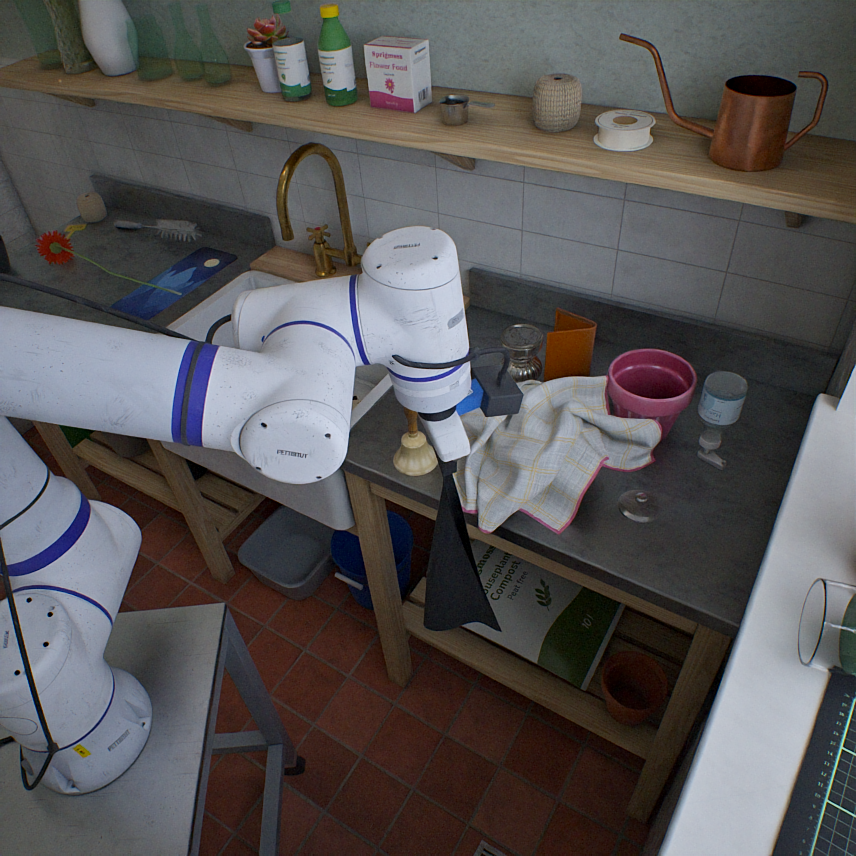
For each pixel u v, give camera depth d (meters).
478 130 1.142
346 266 1.755
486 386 0.853
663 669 1.632
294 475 0.653
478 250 1.511
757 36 0.992
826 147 0.992
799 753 0.573
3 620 0.936
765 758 0.573
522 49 1.194
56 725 0.941
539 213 1.374
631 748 1.509
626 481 1.170
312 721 1.842
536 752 1.734
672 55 1.072
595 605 1.701
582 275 1.408
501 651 1.700
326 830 1.644
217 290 1.745
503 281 1.504
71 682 0.933
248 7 1.444
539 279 1.471
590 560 1.062
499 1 1.164
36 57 1.810
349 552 2.103
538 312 1.504
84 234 2.040
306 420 0.607
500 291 1.525
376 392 1.399
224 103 1.359
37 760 1.007
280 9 1.225
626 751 1.715
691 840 0.534
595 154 1.034
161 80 1.519
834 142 1.003
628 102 1.153
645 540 1.080
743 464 1.175
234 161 1.758
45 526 0.966
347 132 1.231
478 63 1.253
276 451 0.631
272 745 1.595
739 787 0.559
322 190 1.654
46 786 1.033
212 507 2.129
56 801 1.030
